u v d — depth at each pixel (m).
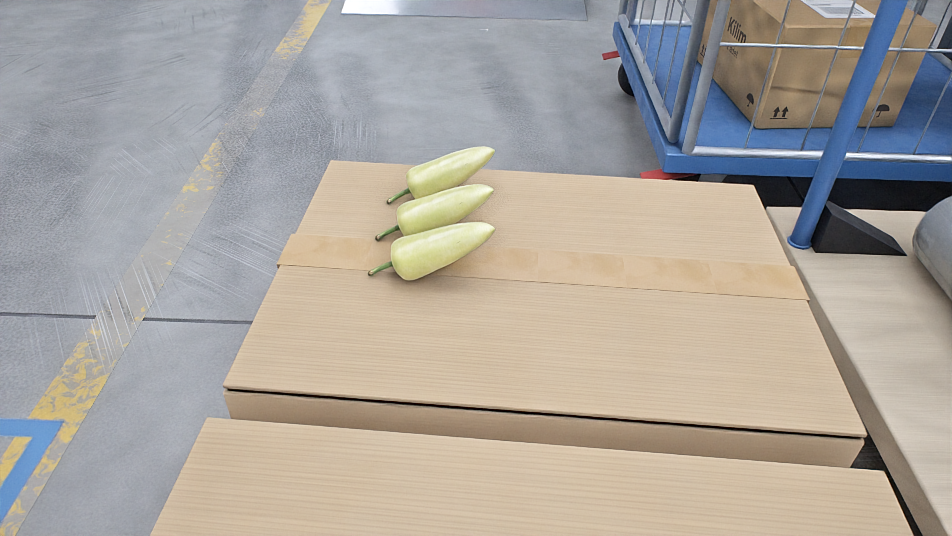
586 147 1.630
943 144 1.283
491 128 1.697
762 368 0.540
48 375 1.039
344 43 2.123
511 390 0.517
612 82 1.929
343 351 0.546
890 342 0.864
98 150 1.576
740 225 0.694
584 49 2.121
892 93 1.288
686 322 0.580
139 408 0.993
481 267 0.632
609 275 0.626
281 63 1.991
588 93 1.869
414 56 2.051
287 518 0.431
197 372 1.049
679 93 1.193
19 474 0.901
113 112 1.728
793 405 0.511
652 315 0.586
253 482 0.451
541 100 1.829
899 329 0.883
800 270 0.982
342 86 1.875
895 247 1.007
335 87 1.869
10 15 2.266
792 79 1.254
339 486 0.450
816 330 0.575
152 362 1.064
